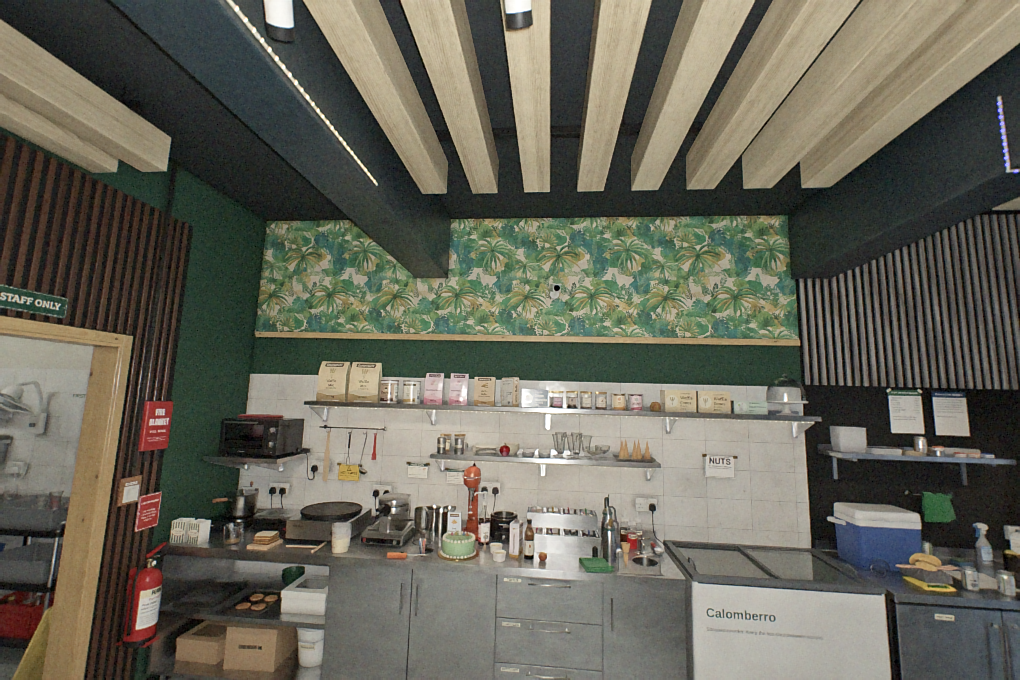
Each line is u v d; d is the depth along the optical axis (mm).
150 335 2635
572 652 2433
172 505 2845
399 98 1670
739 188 2941
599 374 3302
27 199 2029
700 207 3241
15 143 1972
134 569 2568
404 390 3222
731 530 3071
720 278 3315
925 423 3048
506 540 2945
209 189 3109
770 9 1432
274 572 3329
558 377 3328
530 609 2483
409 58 1893
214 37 1185
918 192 2137
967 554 2891
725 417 2912
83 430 2424
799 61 1430
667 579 2419
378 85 1598
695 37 1348
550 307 3407
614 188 2991
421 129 1950
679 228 3396
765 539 3043
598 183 2265
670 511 3125
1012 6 1223
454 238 3558
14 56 1622
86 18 1736
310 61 1489
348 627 2562
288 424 3209
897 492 3006
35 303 2055
